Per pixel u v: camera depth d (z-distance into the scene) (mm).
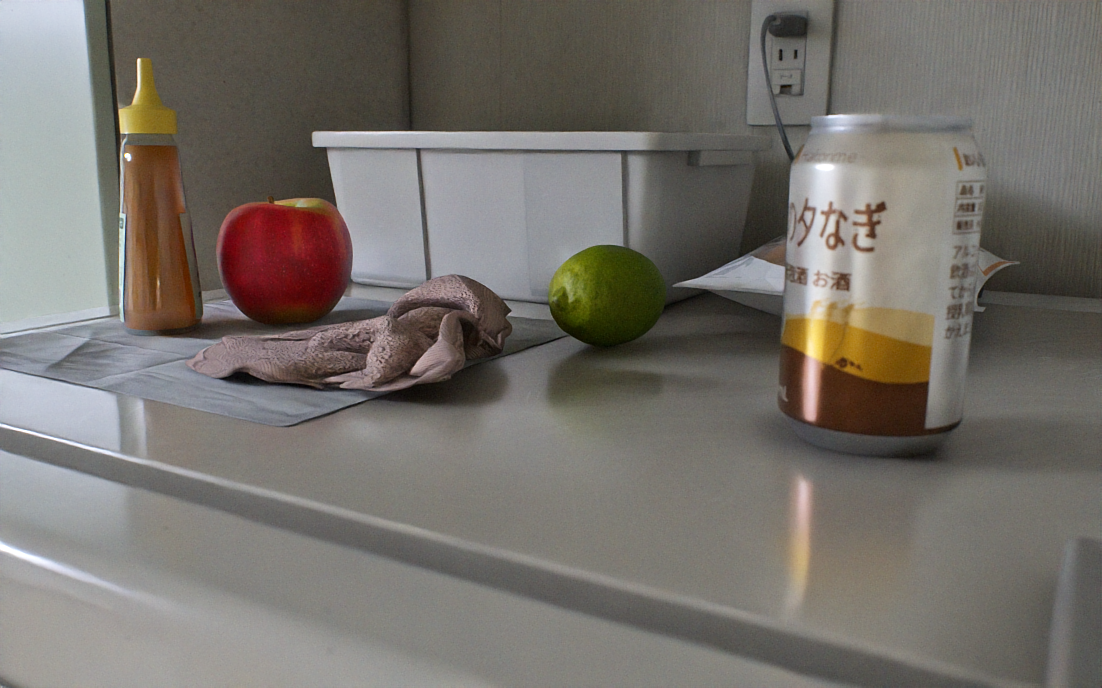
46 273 763
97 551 261
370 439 355
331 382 422
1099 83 700
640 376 456
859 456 340
